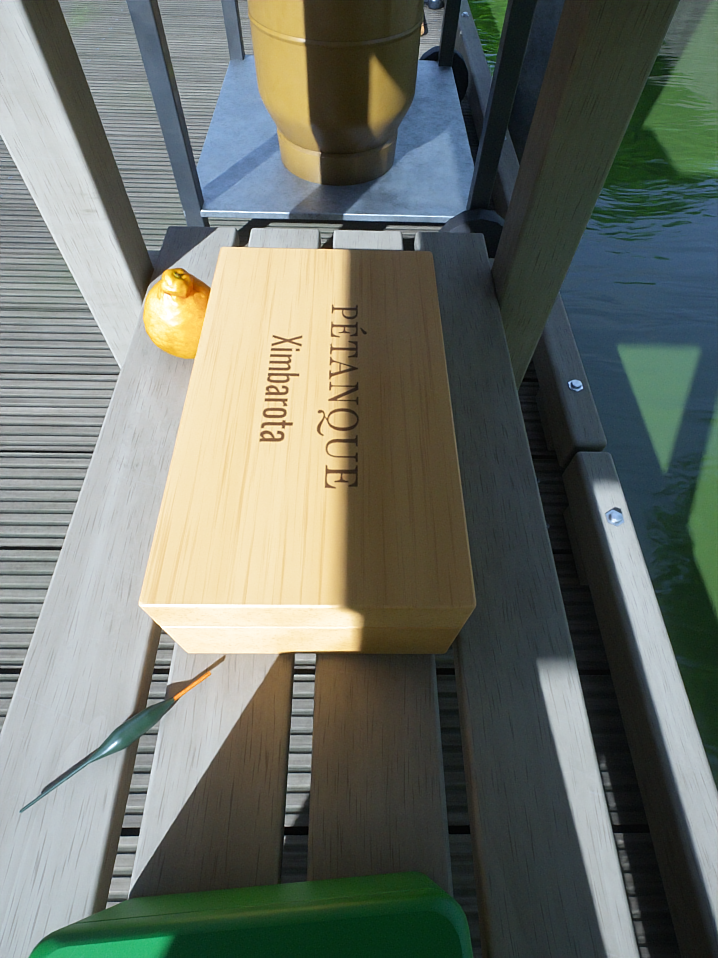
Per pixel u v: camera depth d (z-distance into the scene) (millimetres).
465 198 871
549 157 419
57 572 369
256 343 363
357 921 201
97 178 440
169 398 457
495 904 277
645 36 354
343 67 720
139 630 349
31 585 611
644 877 479
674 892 439
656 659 506
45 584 612
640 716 493
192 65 1378
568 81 376
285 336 367
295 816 497
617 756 532
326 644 324
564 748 318
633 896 471
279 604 264
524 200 463
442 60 1142
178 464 307
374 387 344
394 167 918
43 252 942
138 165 1107
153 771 306
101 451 425
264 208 840
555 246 486
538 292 530
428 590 270
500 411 460
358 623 287
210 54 1418
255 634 304
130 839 484
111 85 1303
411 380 348
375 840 291
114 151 1135
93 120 432
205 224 856
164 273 426
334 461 312
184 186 800
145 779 510
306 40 698
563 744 319
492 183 798
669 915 465
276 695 330
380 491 301
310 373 349
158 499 403
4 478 687
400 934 199
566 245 485
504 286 525
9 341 821
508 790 305
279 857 288
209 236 584
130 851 479
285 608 265
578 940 270
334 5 663
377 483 304
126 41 1449
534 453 732
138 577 369
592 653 586
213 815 295
